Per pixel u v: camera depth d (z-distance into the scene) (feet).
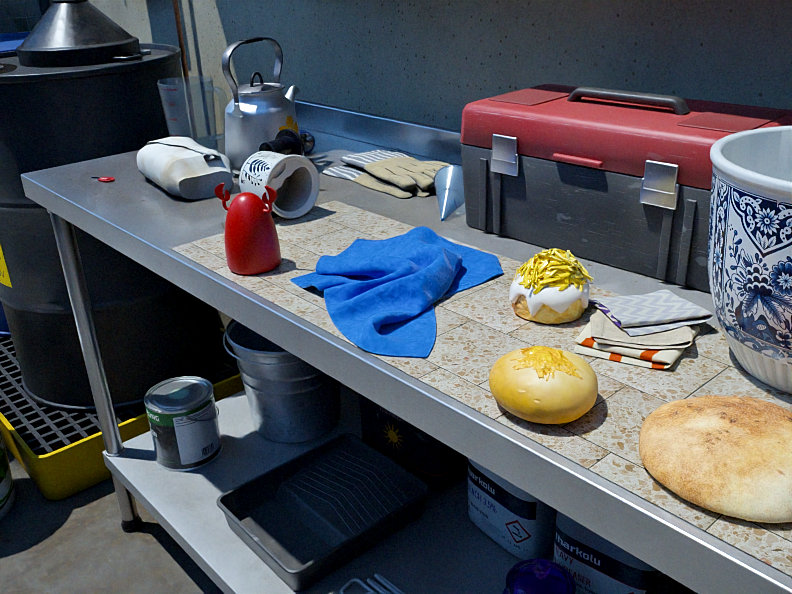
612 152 3.030
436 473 5.219
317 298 3.044
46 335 6.553
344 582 4.584
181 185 4.245
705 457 1.869
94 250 6.239
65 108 5.766
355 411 6.249
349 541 4.599
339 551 4.609
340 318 2.845
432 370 2.501
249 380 5.712
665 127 2.920
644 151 2.933
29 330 6.609
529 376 2.159
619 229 3.129
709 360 2.490
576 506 2.031
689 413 2.022
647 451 1.980
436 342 2.674
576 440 2.126
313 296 3.063
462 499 5.219
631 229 3.089
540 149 3.267
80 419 6.725
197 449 5.583
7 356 7.854
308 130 5.816
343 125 5.514
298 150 4.310
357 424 6.079
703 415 2.000
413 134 4.991
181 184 4.243
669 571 1.858
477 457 2.285
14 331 6.793
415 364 2.541
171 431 5.472
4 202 6.048
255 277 3.262
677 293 2.964
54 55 6.163
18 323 6.663
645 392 2.333
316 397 5.746
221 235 3.755
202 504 5.278
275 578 4.634
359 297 2.875
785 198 1.979
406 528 4.983
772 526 1.792
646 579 3.971
